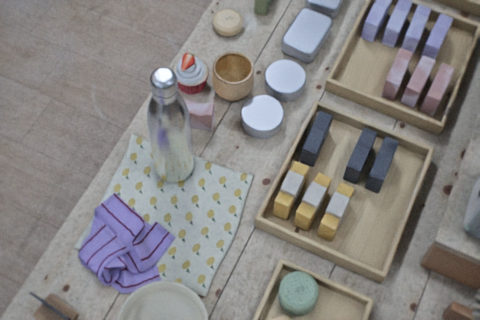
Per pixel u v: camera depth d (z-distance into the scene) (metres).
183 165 1.170
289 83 1.295
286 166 1.206
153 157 1.173
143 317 1.086
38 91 2.253
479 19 1.432
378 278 1.121
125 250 1.126
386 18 1.416
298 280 1.079
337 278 1.139
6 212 2.032
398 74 1.284
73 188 2.078
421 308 1.117
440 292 1.132
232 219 1.183
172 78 1.004
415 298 1.125
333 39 1.394
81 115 2.211
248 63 1.282
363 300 1.098
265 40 1.388
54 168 2.111
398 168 1.238
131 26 2.401
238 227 1.180
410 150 1.257
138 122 1.281
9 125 2.184
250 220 1.187
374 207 1.198
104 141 2.164
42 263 1.137
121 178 1.217
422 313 1.113
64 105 2.228
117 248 1.127
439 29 1.332
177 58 1.359
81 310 1.100
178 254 1.150
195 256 1.148
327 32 1.360
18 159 2.123
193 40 1.383
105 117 2.209
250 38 1.389
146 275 1.127
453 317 1.088
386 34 1.355
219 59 1.275
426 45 1.325
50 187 2.078
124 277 1.110
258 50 1.375
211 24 1.405
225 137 1.270
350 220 1.184
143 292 1.073
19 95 2.243
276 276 1.107
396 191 1.215
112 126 2.193
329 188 1.214
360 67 1.350
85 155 2.137
